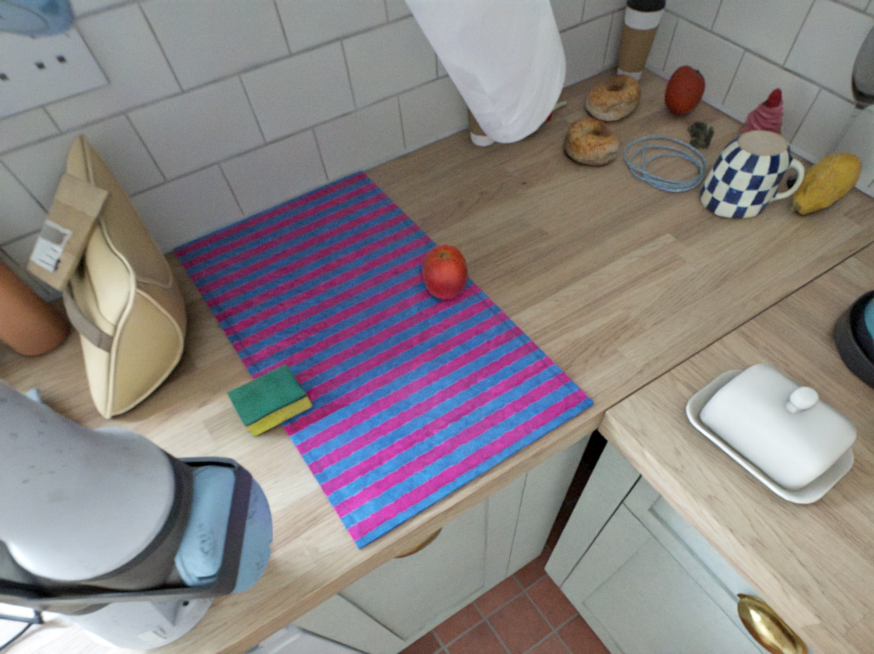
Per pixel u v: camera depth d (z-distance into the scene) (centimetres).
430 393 52.1
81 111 49.2
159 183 57.7
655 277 59.6
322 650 73.2
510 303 58.2
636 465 51.8
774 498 46.1
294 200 67.4
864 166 64.3
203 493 25.7
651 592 76.5
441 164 70.9
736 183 60.2
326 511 46.7
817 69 62.9
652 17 70.8
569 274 60.2
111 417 52.3
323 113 62.0
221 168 60.2
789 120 68.6
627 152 71.1
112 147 52.7
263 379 50.5
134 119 52.0
